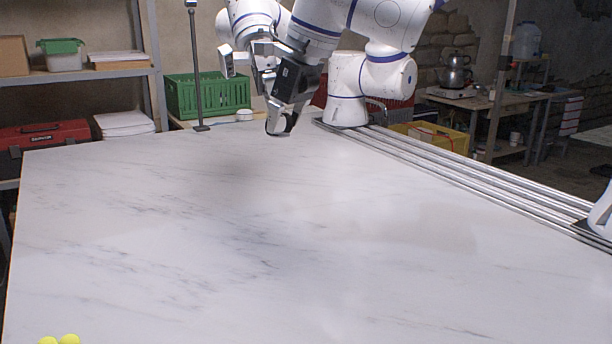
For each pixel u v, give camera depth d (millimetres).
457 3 3389
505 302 751
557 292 776
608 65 4874
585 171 3513
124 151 1531
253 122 1914
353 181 1272
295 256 890
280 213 1075
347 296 767
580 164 3670
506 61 2245
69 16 2113
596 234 903
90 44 2201
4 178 1820
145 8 2280
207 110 2227
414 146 1492
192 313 724
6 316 712
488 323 701
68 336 630
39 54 2103
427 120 3173
